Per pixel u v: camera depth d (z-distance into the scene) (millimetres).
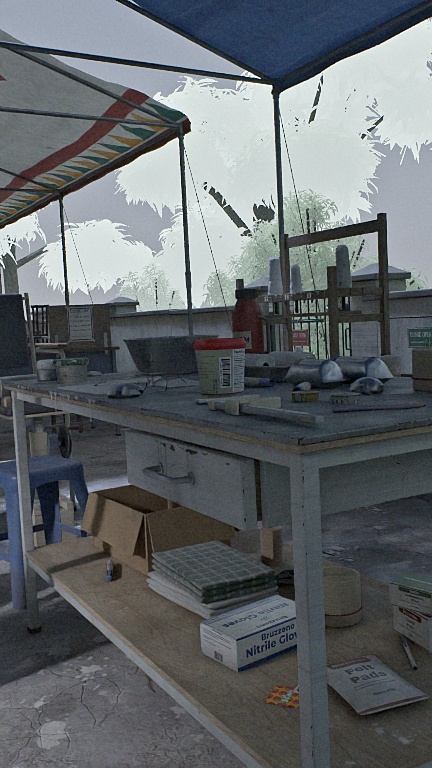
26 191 8764
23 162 8177
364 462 1226
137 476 1461
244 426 1080
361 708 1243
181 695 1394
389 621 1625
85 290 29775
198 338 2161
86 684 1952
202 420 1177
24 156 7941
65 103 6280
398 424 1045
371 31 4330
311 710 1014
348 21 4300
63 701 1869
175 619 1693
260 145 21132
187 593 1736
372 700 1259
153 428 1401
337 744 1170
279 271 4860
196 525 2043
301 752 1043
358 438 1012
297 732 1209
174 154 22208
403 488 1274
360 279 5510
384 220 4240
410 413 1132
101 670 2027
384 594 1781
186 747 1641
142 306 14873
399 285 5529
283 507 1147
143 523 1986
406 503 3623
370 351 5526
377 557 2849
